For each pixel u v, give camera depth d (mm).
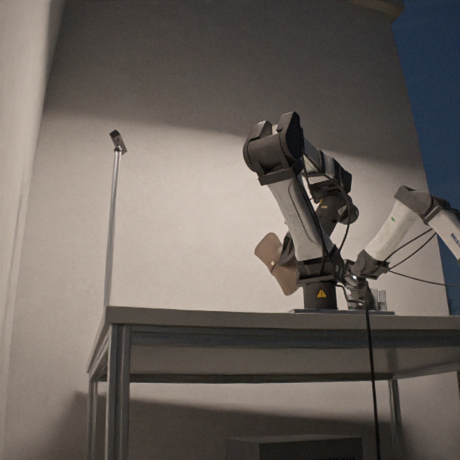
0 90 868
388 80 2874
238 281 2114
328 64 2760
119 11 2444
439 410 2188
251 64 2578
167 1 2567
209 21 2603
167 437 1796
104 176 2096
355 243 2370
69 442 1684
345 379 1961
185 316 787
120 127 2203
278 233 2258
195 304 2020
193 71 2443
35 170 2009
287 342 827
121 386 734
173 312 785
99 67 2284
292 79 2629
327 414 2020
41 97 1893
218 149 2320
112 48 2346
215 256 2122
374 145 2640
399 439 1932
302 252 994
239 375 1858
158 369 1569
